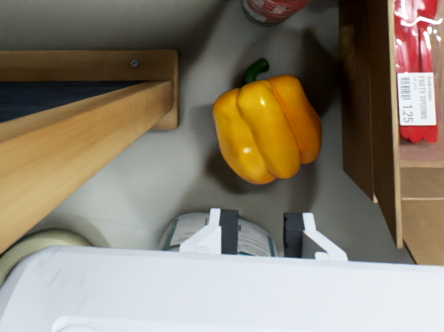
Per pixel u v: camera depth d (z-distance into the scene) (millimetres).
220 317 166
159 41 463
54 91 304
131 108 265
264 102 369
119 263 192
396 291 178
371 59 340
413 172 424
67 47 465
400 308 170
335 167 449
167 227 428
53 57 445
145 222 450
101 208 452
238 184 450
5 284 177
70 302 172
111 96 261
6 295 170
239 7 464
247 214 448
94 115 196
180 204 450
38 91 306
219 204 449
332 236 444
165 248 368
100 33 466
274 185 449
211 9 464
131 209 451
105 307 170
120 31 465
